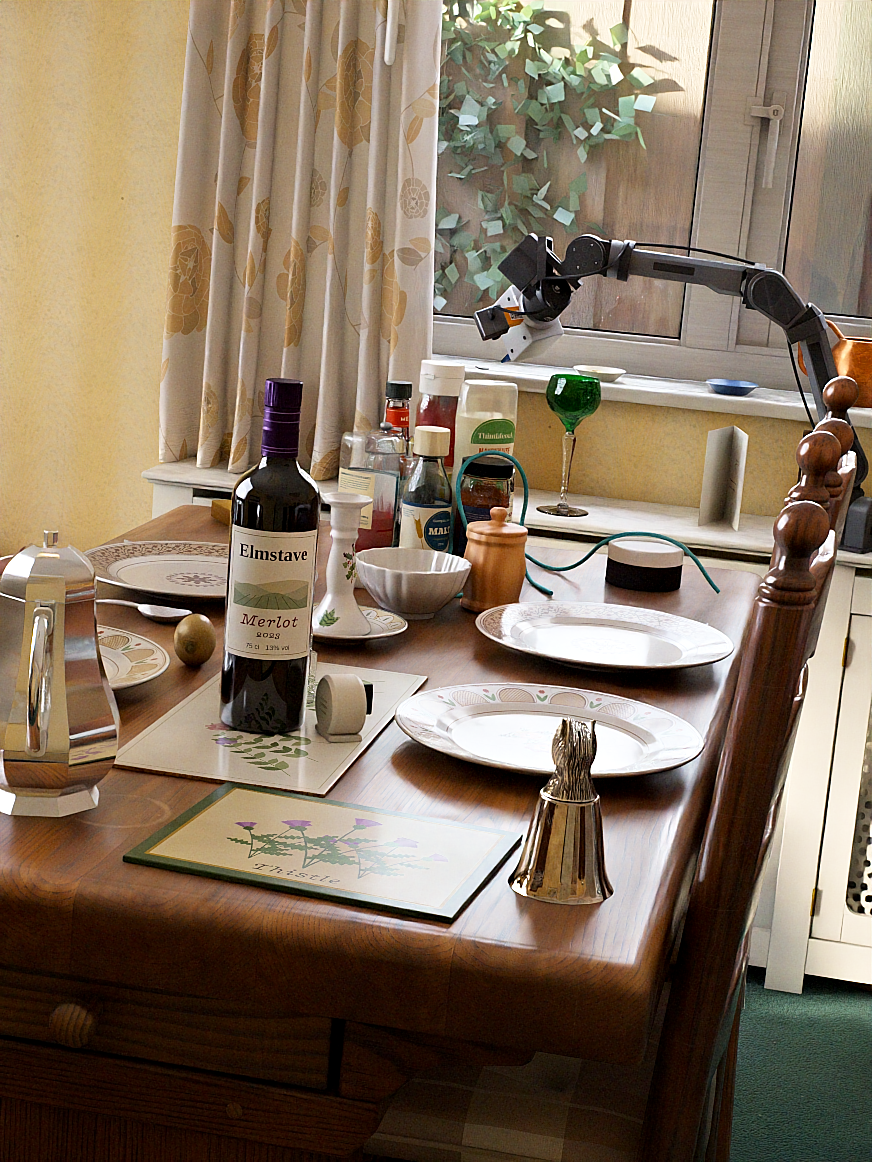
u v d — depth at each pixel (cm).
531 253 312.8
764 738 146.6
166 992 145.4
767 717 146.2
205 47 326.7
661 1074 153.5
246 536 173.4
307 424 341.9
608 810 165.8
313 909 140.2
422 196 322.5
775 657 145.2
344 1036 143.5
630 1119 163.3
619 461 340.5
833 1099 290.8
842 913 322.3
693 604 242.2
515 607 223.3
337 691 175.1
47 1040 148.1
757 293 307.4
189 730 176.2
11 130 350.7
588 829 145.4
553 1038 135.8
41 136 349.9
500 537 226.3
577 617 224.3
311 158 326.7
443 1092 165.1
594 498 339.6
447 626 221.8
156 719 180.0
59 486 361.5
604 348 351.0
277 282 337.1
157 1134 149.0
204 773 165.3
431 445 241.4
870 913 344.4
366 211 324.7
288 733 177.7
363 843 152.2
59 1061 148.3
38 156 350.6
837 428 189.7
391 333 325.3
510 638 211.8
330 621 210.0
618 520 322.0
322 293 336.8
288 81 330.0
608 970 135.0
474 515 243.7
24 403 359.8
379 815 158.6
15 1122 151.2
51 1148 151.0
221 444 341.8
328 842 151.8
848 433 190.0
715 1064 164.1
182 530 259.8
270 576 173.5
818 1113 286.1
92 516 361.3
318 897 142.0
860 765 317.2
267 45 320.2
